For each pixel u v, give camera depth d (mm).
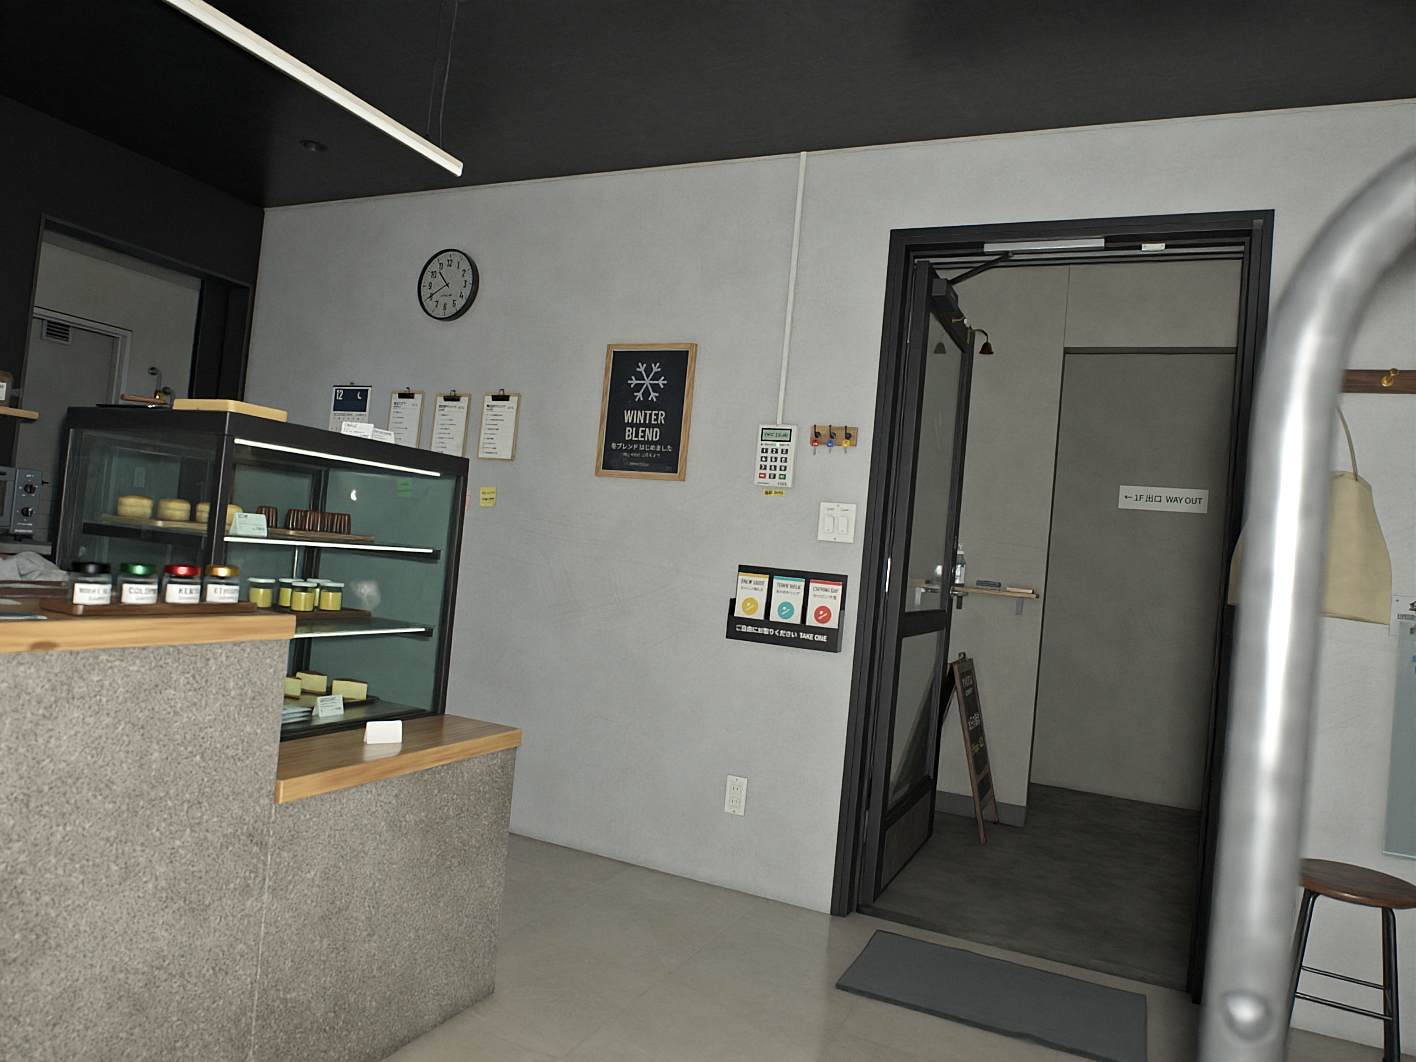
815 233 3046
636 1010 2166
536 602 3403
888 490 2943
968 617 4263
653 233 3300
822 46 2426
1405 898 2046
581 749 3285
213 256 3930
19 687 1198
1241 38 2201
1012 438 4233
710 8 2301
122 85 3008
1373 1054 2242
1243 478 2490
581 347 3394
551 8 2363
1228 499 2559
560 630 3353
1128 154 2662
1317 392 357
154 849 1385
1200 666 4738
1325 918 2346
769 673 3014
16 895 1210
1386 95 2375
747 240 3146
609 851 3213
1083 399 5055
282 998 1622
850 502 2939
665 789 3140
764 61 2528
